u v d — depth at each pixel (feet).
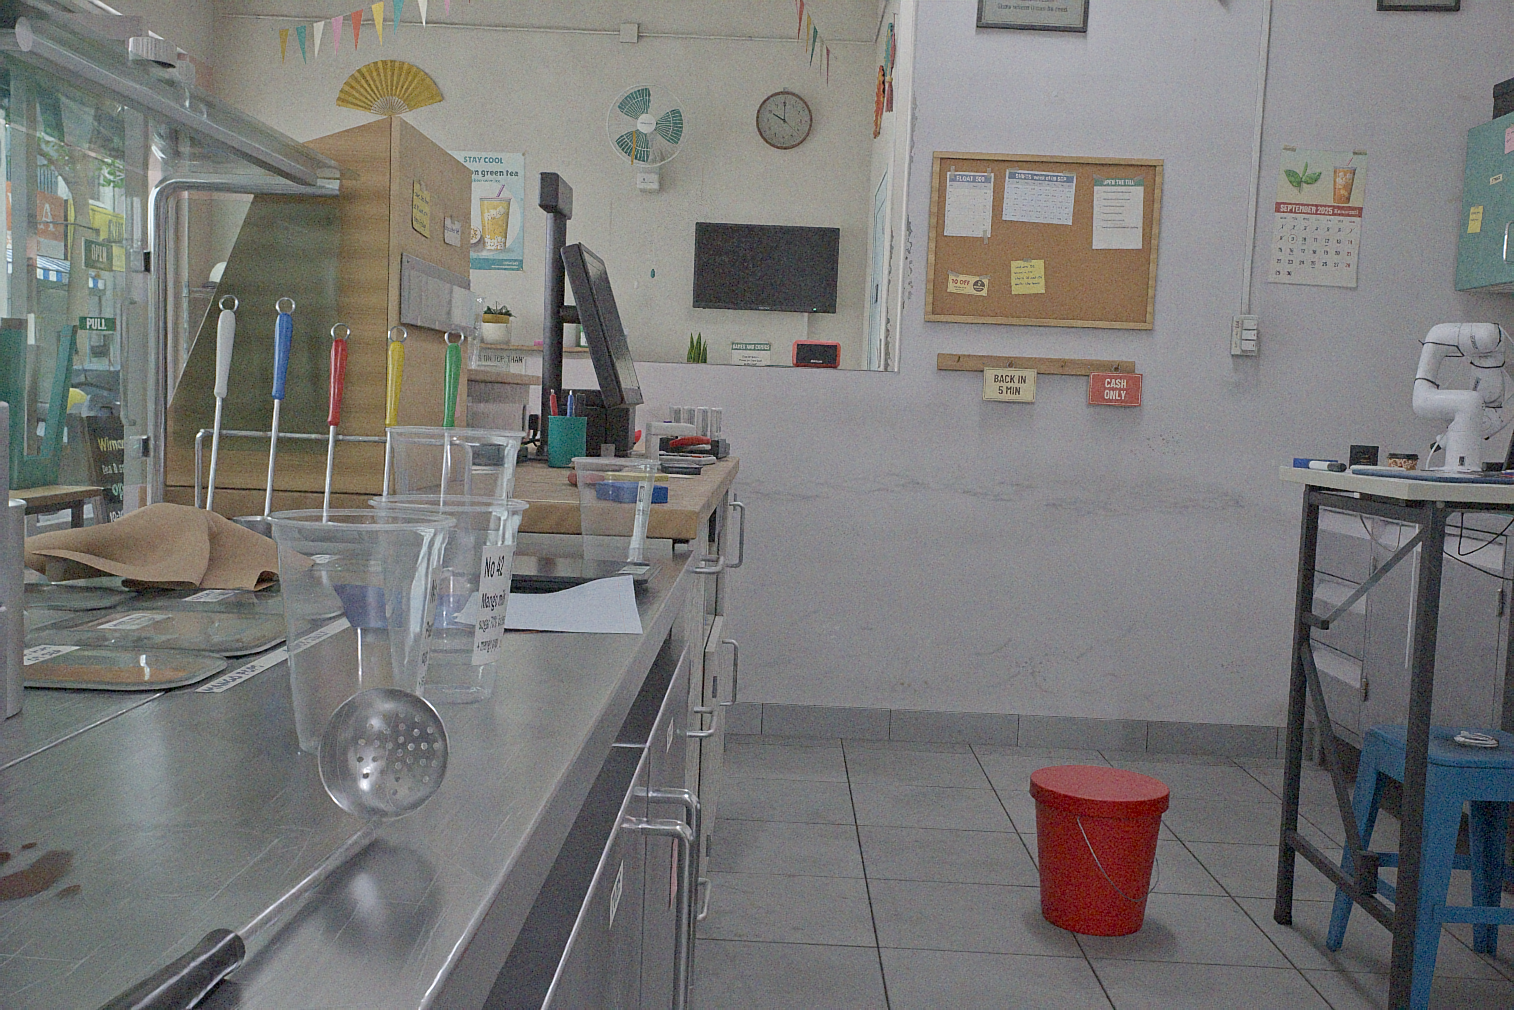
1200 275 14.371
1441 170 14.262
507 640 3.568
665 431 9.022
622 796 3.553
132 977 1.488
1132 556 14.592
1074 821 9.403
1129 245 14.312
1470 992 8.850
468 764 2.374
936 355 14.467
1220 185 14.302
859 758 13.949
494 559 2.803
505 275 24.242
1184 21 14.187
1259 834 11.988
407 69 23.963
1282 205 14.301
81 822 1.992
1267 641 14.638
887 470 14.561
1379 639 12.746
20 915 1.646
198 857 1.864
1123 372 14.398
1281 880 9.845
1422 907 8.413
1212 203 14.316
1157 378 14.453
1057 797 9.434
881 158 21.230
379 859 1.882
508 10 23.912
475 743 2.516
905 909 9.818
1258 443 14.488
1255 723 14.704
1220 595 14.610
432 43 23.970
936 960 8.939
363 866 1.852
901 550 14.621
